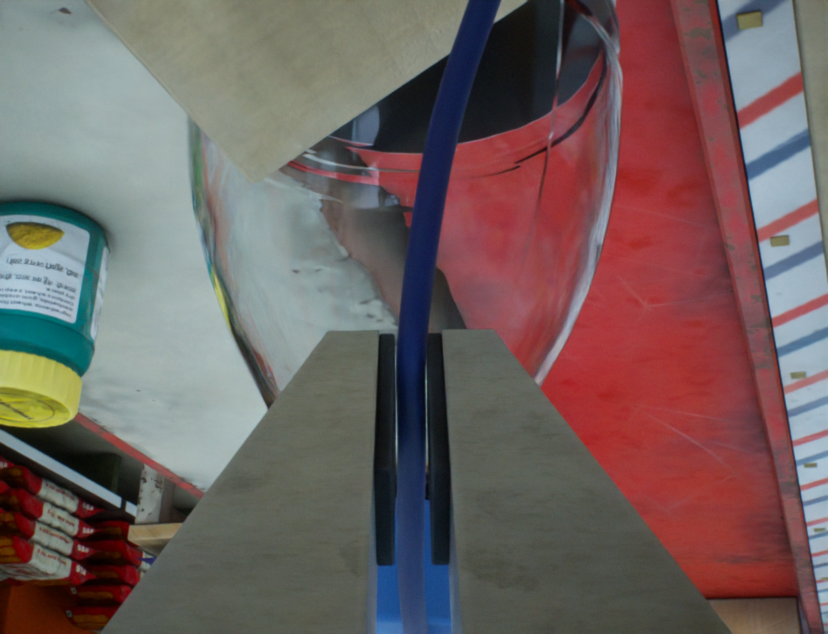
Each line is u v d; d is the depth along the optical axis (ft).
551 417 0.463
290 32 0.588
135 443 2.909
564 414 2.805
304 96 0.624
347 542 0.389
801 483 2.851
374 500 0.445
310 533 0.394
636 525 0.396
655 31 1.574
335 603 0.360
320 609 0.357
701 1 1.357
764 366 2.245
